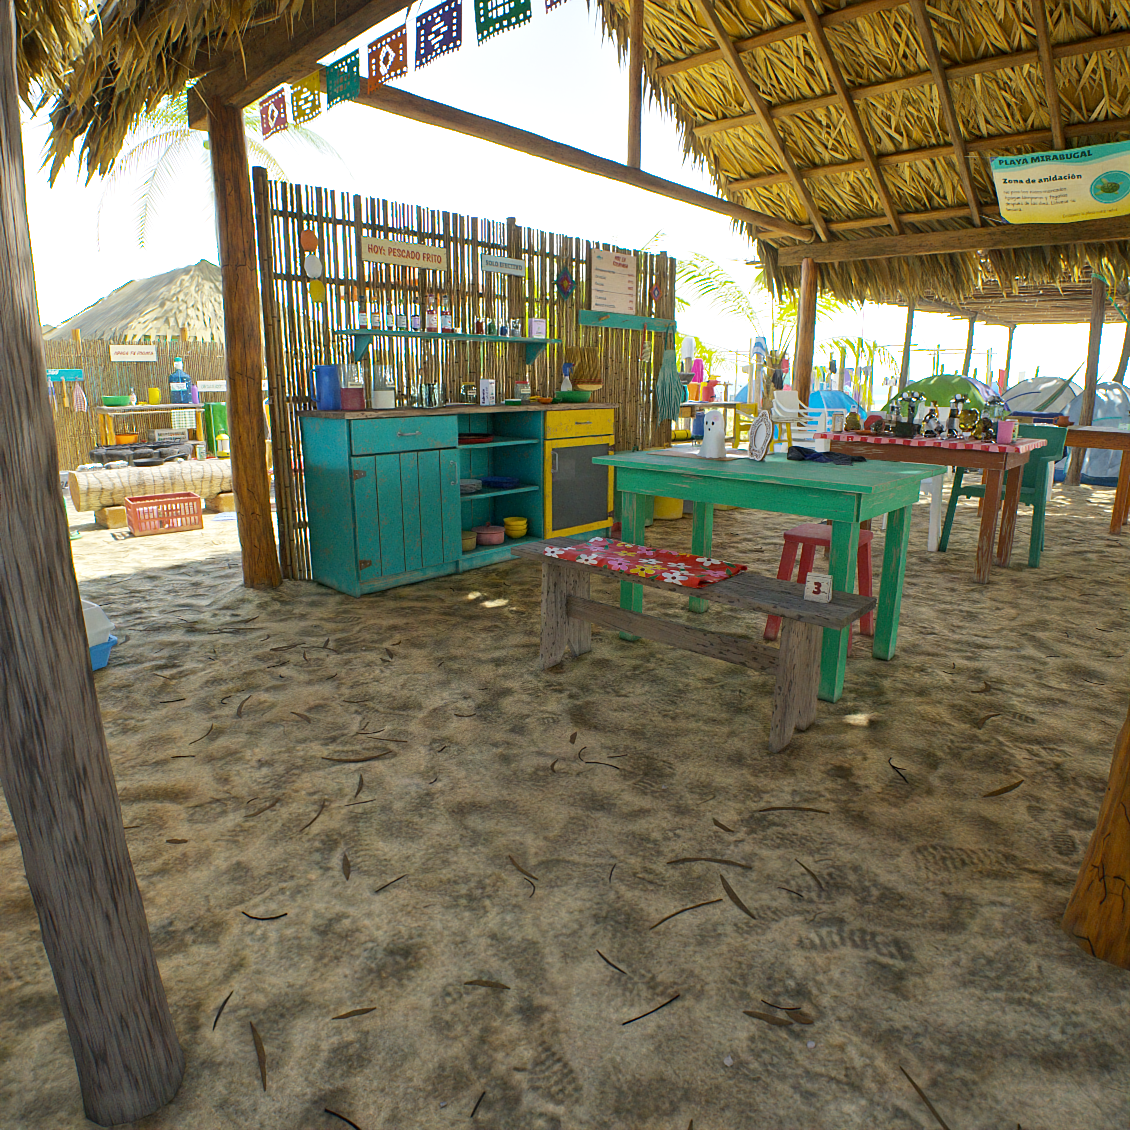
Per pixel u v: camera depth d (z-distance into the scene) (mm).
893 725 2232
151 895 1463
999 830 1688
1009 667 2689
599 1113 1021
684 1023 1177
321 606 3418
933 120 5591
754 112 6126
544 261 4658
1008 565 4192
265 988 1240
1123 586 3778
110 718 2254
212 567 4129
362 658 2780
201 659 2757
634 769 1989
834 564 2303
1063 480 7948
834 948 1339
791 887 1511
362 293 3767
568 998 1232
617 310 5228
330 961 1305
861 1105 1024
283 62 2661
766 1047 1129
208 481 5693
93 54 2245
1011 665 2708
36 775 838
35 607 804
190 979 1254
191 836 1669
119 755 2025
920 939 1357
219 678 2578
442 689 2503
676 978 1273
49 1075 1037
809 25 5018
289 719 2270
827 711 2336
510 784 1915
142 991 978
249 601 3456
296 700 2407
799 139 6279
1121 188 5233
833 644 2352
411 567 3715
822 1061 1101
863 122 5838
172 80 2614
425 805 1816
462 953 1333
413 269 3967
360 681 2565
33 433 778
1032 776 1922
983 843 1639
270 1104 1025
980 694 2450
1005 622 3209
